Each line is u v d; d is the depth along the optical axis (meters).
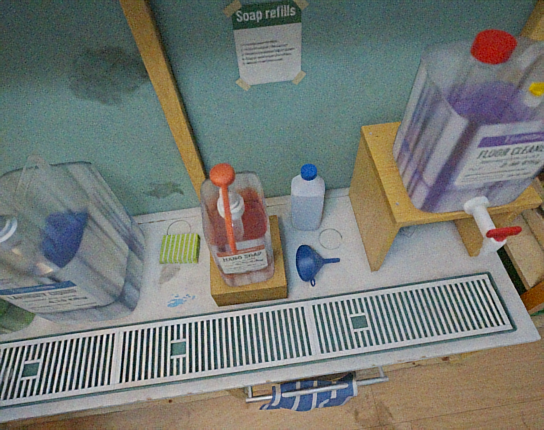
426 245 1.024
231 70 0.731
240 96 0.789
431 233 1.044
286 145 0.942
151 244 1.059
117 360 0.866
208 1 0.611
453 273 0.975
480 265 0.984
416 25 0.702
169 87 0.710
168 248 1.026
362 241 1.035
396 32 0.709
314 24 0.672
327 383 0.911
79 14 0.599
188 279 0.995
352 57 0.744
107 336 0.913
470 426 1.168
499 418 1.177
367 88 0.819
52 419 1.130
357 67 0.767
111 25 0.622
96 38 0.636
